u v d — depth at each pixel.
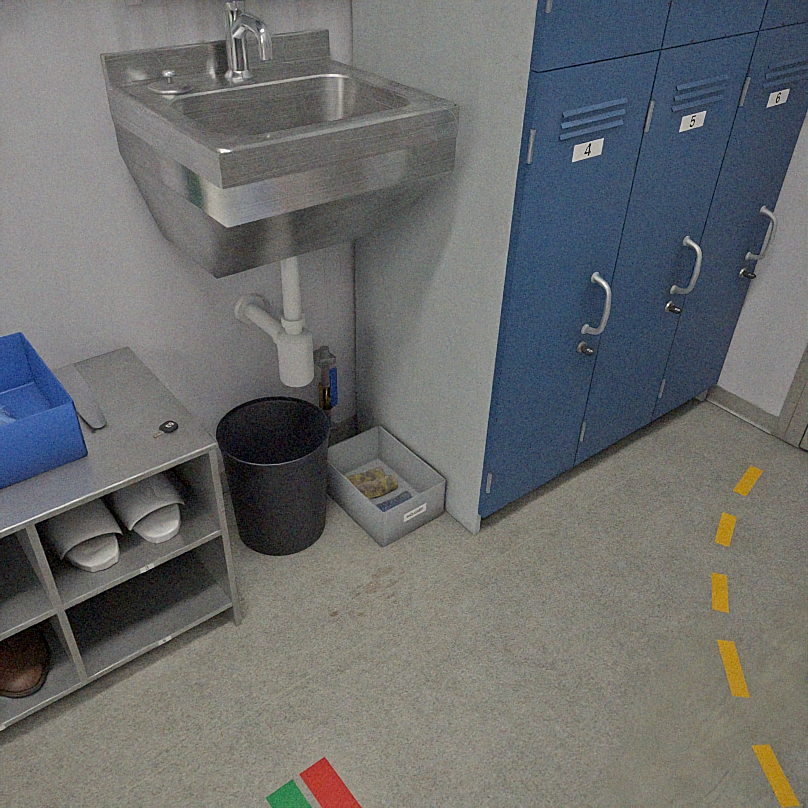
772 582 1.564
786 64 1.472
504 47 1.116
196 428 1.214
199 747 1.249
